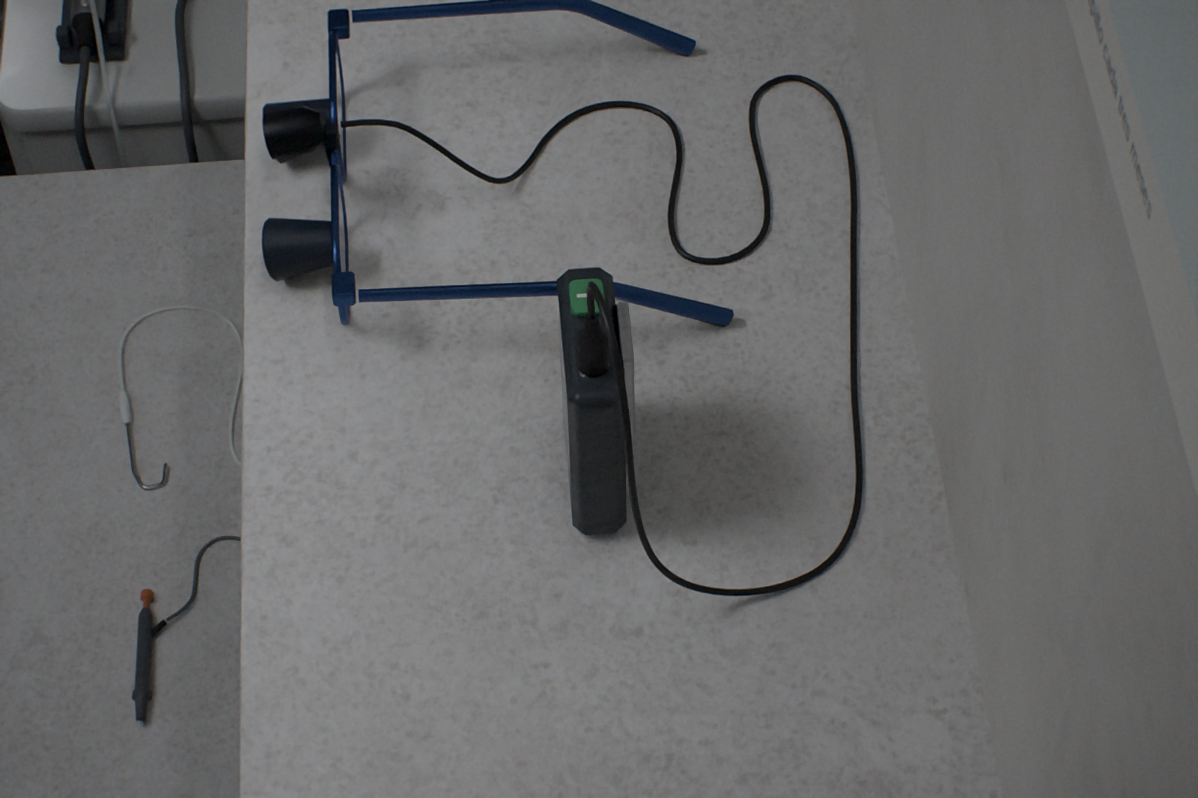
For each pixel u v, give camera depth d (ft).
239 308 4.985
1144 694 1.907
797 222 2.990
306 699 2.609
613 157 3.056
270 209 3.014
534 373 2.860
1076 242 2.030
